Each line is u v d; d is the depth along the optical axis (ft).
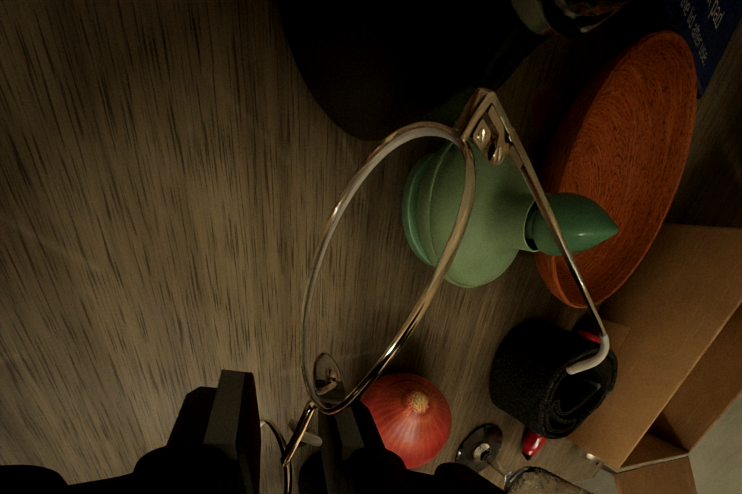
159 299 0.467
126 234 0.413
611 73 0.464
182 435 0.198
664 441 1.626
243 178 0.439
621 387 1.019
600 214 0.359
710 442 3.006
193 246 0.452
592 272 0.793
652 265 0.902
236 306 0.521
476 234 0.475
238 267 0.493
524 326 0.874
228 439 0.189
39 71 0.319
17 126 0.330
